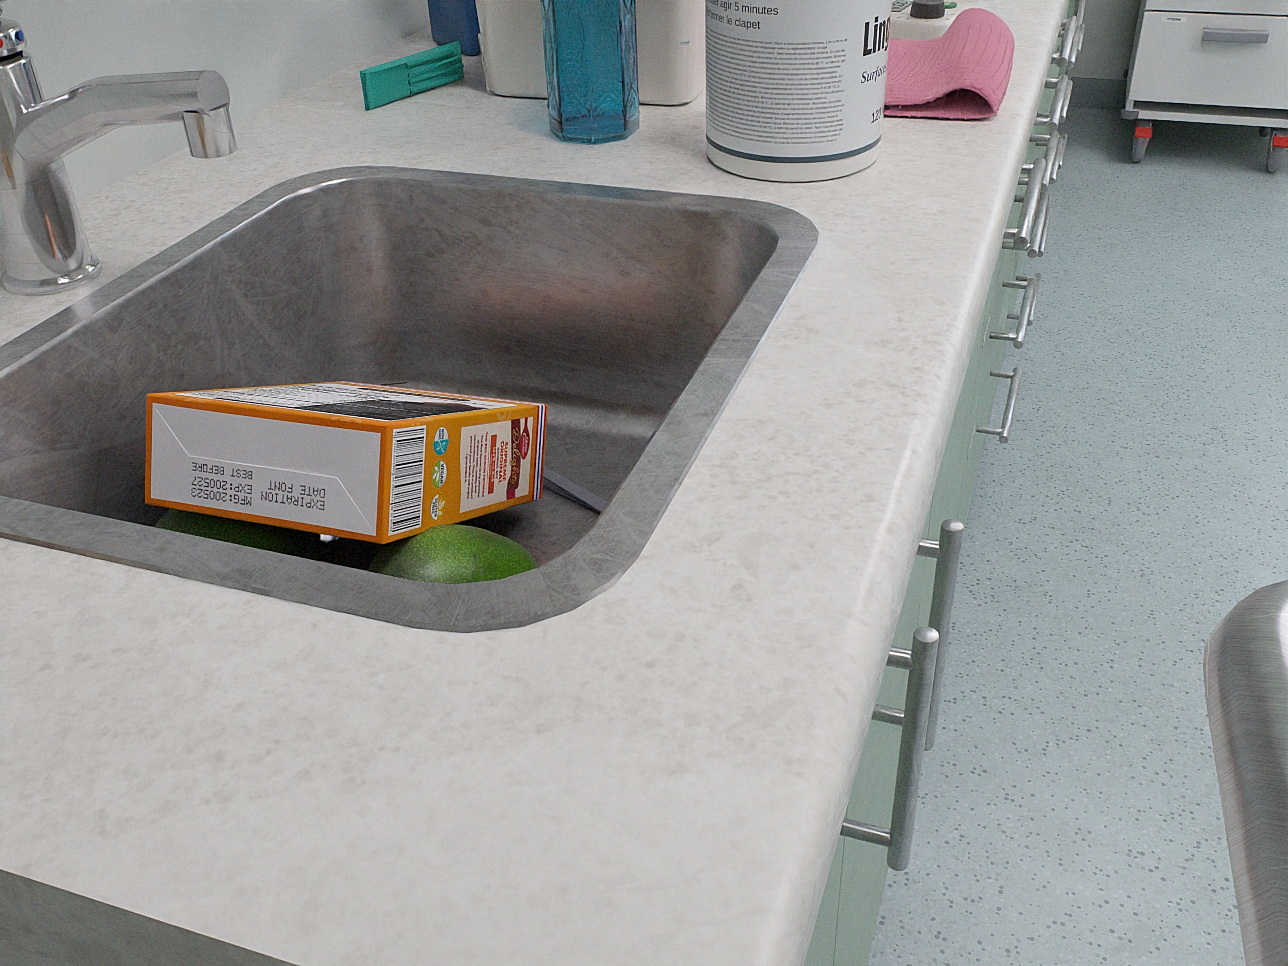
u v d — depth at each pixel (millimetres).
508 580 450
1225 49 3101
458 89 1011
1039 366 2402
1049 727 1585
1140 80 3206
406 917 330
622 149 867
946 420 562
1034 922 1340
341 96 1005
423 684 407
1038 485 2053
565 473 804
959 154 834
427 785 370
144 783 374
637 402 839
